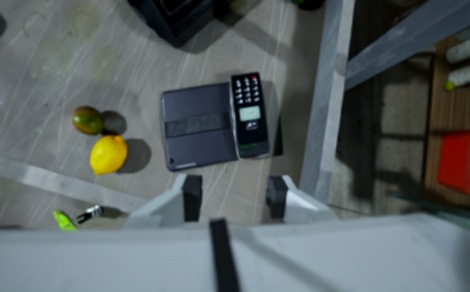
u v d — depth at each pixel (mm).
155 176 306
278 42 350
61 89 294
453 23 147
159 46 320
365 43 1188
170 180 309
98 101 301
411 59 1231
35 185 279
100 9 310
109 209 293
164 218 70
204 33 332
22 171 278
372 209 1120
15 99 283
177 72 322
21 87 286
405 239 53
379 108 1171
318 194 269
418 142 1196
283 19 354
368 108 1159
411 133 1193
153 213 64
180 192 78
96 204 290
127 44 313
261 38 346
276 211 93
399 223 60
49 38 296
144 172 304
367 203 1118
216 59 332
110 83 305
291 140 341
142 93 311
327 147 275
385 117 1173
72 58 299
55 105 291
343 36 291
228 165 323
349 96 1146
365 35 1192
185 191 80
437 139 914
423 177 1185
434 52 1263
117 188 297
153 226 57
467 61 977
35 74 290
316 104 331
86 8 307
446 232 57
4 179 274
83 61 302
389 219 62
